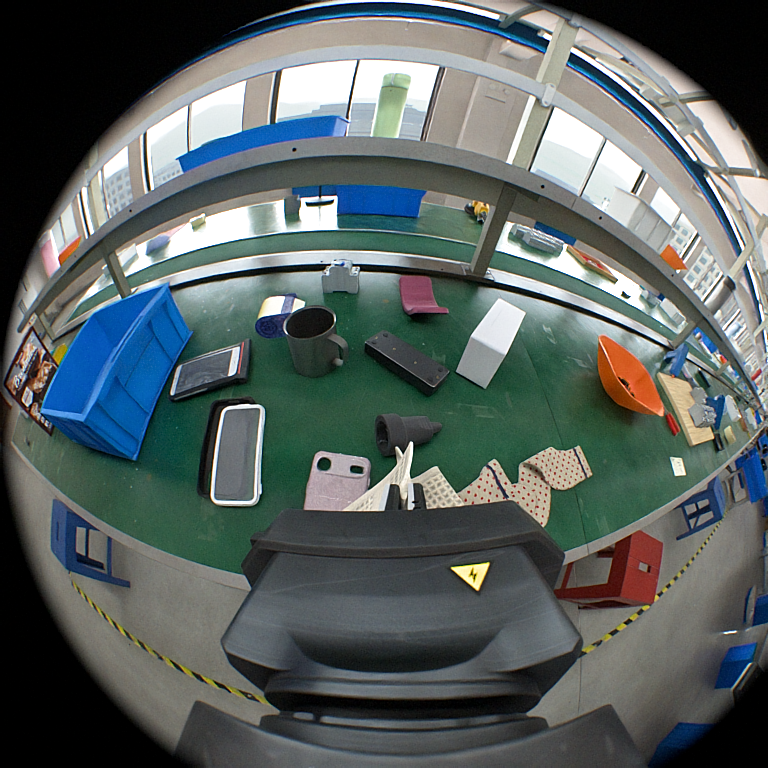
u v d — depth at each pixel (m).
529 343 0.533
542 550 0.067
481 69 0.133
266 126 0.146
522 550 0.063
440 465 0.342
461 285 0.609
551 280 0.805
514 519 0.076
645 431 0.482
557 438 0.407
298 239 0.642
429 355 0.446
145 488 0.208
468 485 0.334
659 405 0.469
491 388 0.434
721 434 0.673
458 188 0.420
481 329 0.374
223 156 0.163
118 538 0.142
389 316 0.484
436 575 0.056
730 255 2.007
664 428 0.515
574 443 0.410
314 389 0.364
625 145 0.212
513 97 1.123
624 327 0.788
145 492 0.205
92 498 0.137
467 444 0.367
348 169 0.353
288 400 0.346
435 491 0.307
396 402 0.381
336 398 0.364
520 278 0.704
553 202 0.430
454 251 0.740
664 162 1.211
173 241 0.641
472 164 0.258
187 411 0.292
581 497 0.354
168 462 0.243
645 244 0.334
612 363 0.546
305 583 0.050
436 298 0.551
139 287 0.413
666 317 1.333
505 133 1.754
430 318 0.504
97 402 0.125
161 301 0.234
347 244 0.648
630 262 0.546
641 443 0.455
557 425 0.423
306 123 0.171
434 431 0.350
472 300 0.578
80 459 0.146
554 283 0.796
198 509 0.230
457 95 1.271
